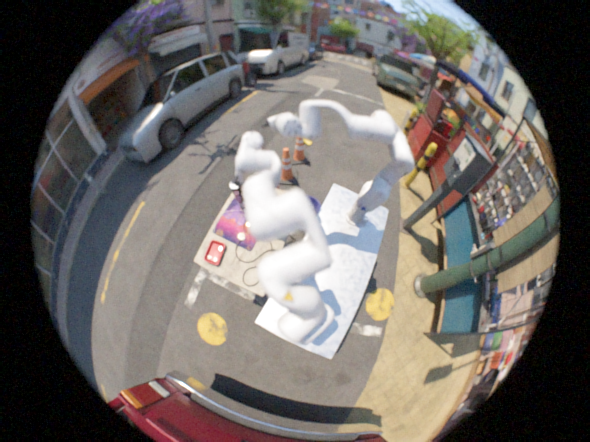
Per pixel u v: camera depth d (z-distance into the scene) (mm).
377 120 423
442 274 1060
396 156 478
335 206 1048
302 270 330
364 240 935
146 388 244
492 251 543
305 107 446
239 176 650
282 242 914
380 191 604
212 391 573
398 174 552
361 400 805
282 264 333
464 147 716
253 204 339
